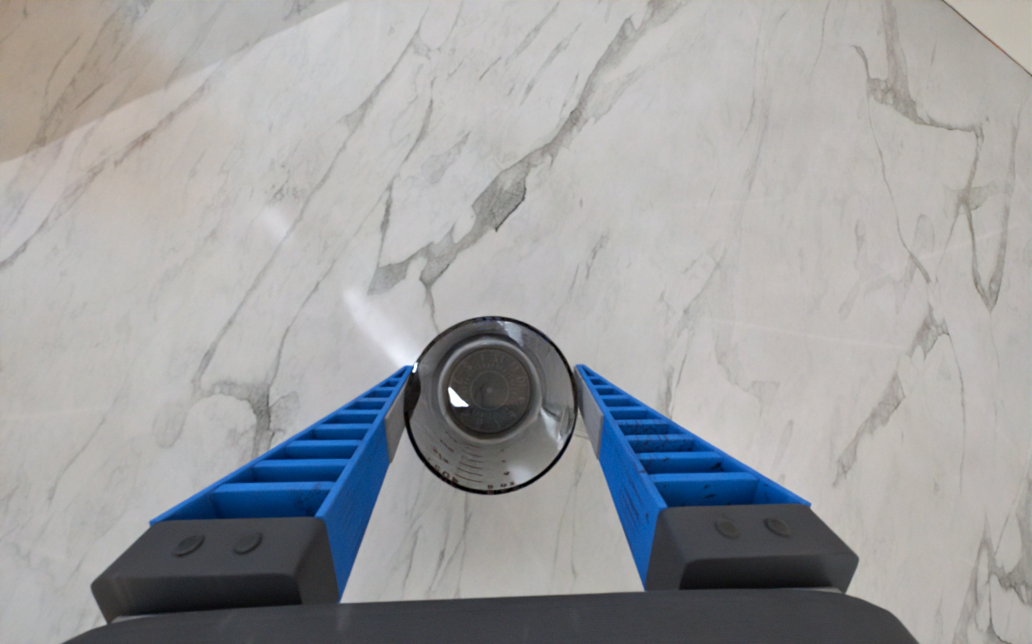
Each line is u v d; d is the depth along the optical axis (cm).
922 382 24.3
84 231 21.3
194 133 22.8
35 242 21.0
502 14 26.1
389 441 12.0
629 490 9.8
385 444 11.9
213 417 20.3
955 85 28.5
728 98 26.5
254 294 21.6
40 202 21.4
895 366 24.3
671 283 23.9
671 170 25.2
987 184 27.3
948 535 22.8
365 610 5.8
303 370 21.1
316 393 21.0
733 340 23.6
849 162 26.5
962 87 28.5
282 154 23.1
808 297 24.6
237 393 20.6
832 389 23.7
